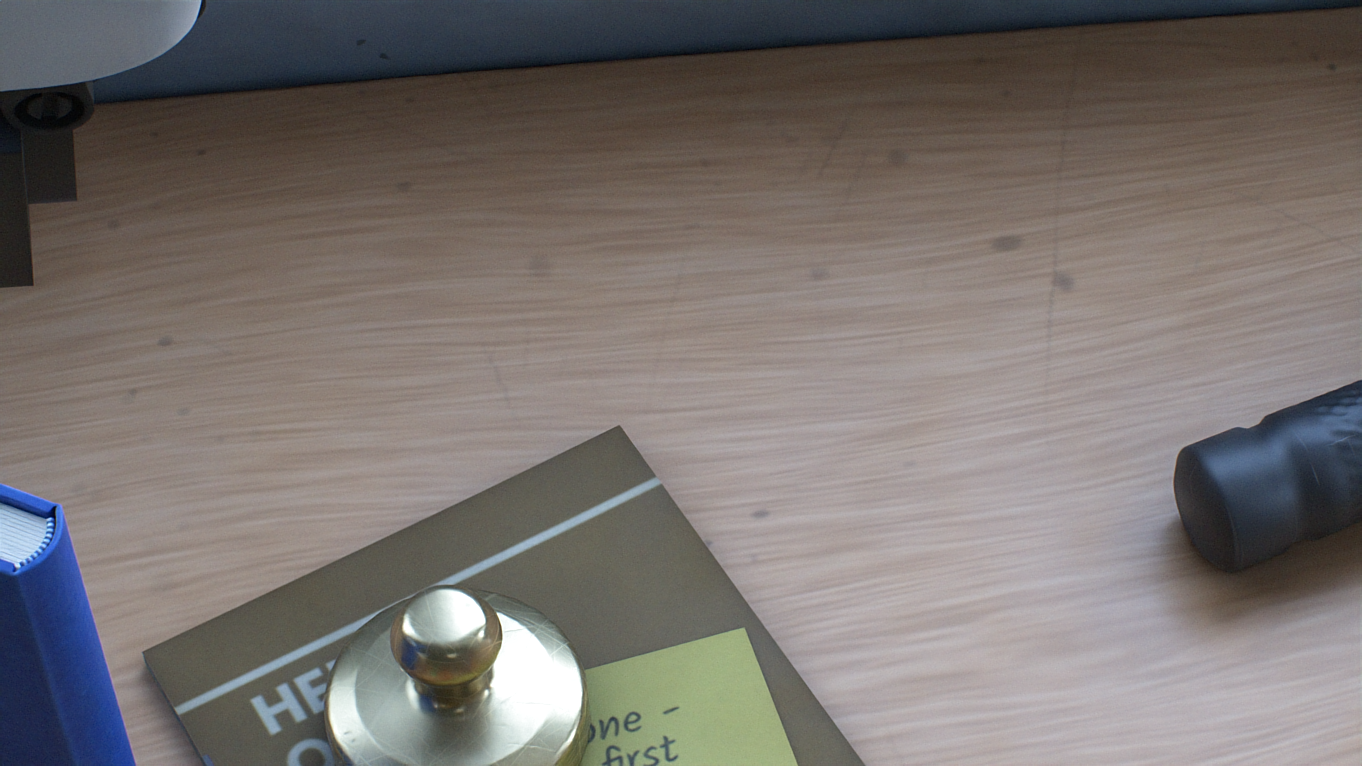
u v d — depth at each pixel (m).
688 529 0.730
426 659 0.662
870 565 0.729
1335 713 0.702
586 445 0.744
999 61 0.822
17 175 0.436
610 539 0.729
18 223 0.448
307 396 0.762
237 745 0.698
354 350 0.770
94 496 0.746
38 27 0.385
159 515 0.742
